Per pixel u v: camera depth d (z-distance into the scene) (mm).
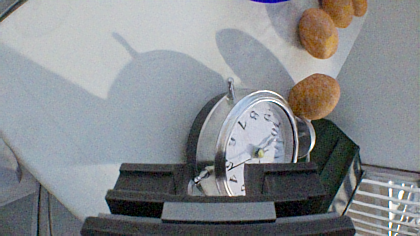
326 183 687
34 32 145
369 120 768
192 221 84
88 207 175
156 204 93
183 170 141
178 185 122
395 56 547
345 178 689
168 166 112
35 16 144
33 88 149
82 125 172
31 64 147
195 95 224
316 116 258
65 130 165
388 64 581
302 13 287
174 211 88
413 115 606
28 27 142
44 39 150
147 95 199
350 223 76
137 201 92
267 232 77
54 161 160
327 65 349
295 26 301
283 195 91
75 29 163
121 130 189
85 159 174
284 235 76
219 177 187
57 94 160
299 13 306
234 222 84
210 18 228
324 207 652
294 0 300
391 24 496
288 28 293
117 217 91
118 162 188
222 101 206
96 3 169
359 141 868
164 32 203
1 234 176
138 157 198
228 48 241
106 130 182
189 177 169
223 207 88
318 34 272
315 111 251
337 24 330
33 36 145
